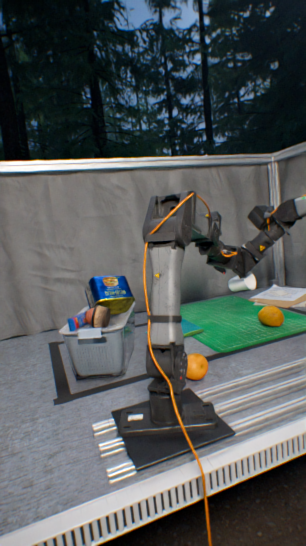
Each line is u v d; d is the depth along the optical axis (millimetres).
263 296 1608
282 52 14652
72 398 820
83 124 11919
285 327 1153
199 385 817
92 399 805
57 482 546
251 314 1346
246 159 1677
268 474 1563
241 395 751
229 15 19790
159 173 1569
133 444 581
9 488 544
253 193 1766
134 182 1518
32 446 647
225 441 598
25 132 16125
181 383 601
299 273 1734
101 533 483
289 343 1016
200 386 812
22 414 770
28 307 1393
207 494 542
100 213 1481
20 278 1376
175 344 617
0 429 718
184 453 551
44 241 1395
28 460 608
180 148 24575
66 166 1357
